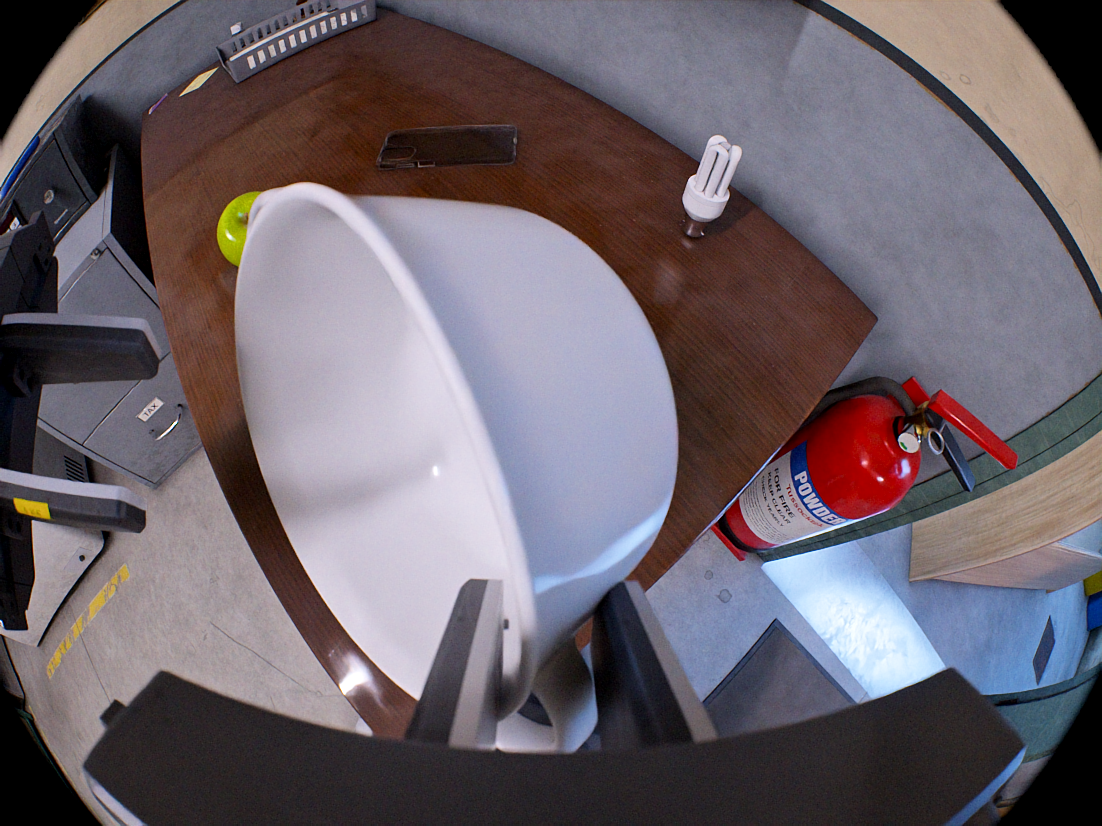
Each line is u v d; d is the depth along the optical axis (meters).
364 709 0.275
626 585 0.093
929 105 0.238
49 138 0.289
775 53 0.335
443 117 0.527
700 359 0.398
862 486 0.419
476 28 0.634
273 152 0.503
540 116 0.533
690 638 0.973
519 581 0.057
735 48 0.365
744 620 0.990
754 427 0.376
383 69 0.594
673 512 0.345
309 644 0.291
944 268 0.335
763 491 0.602
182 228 0.448
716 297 0.426
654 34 0.425
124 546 0.940
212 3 0.544
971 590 0.998
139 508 0.081
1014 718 0.489
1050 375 0.257
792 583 1.022
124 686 0.761
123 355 0.080
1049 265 0.208
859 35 0.244
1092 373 0.191
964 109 0.205
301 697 0.862
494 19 0.588
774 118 0.397
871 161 0.338
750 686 0.920
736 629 0.982
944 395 0.336
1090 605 0.811
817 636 0.970
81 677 0.712
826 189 0.407
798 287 0.441
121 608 0.864
